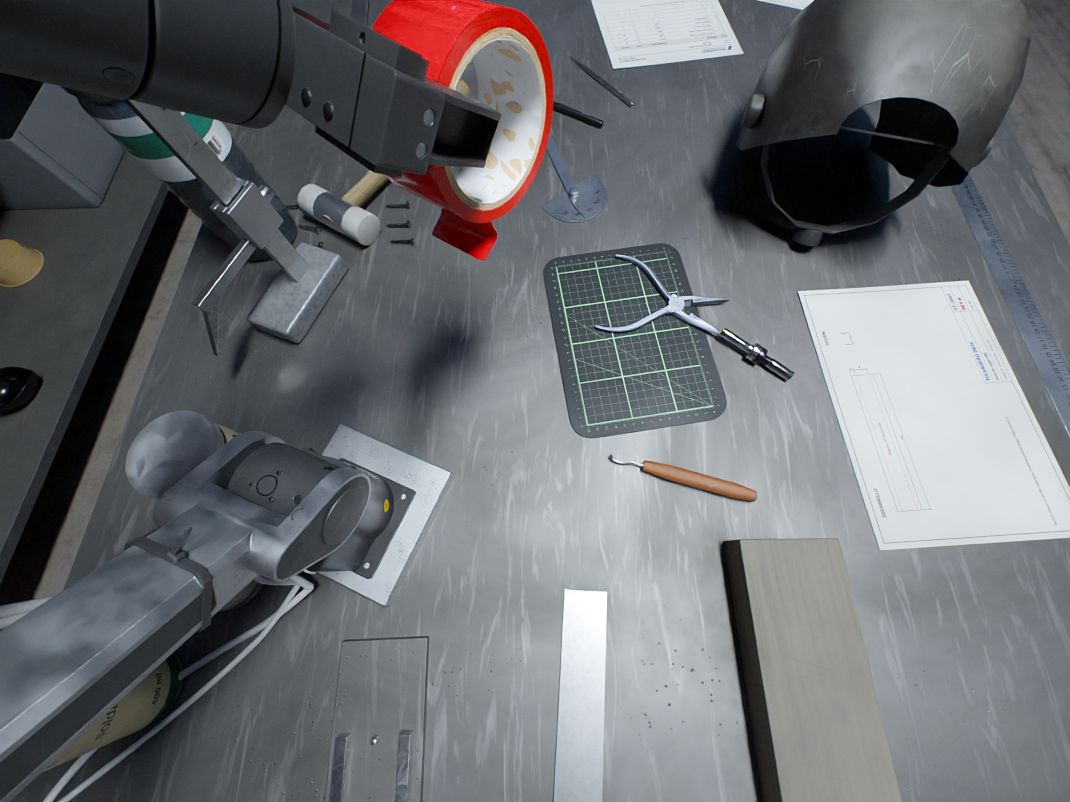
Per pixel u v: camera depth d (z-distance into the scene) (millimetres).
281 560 257
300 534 266
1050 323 505
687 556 423
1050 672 383
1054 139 1828
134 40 111
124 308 1626
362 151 135
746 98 647
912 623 399
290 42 136
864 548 423
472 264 551
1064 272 529
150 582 222
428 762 370
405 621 408
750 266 541
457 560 427
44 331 1307
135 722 352
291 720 383
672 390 482
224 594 248
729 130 625
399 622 408
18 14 96
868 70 381
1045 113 1882
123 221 1452
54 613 200
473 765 368
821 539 389
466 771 367
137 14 108
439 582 420
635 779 363
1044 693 378
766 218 567
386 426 477
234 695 390
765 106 465
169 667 385
